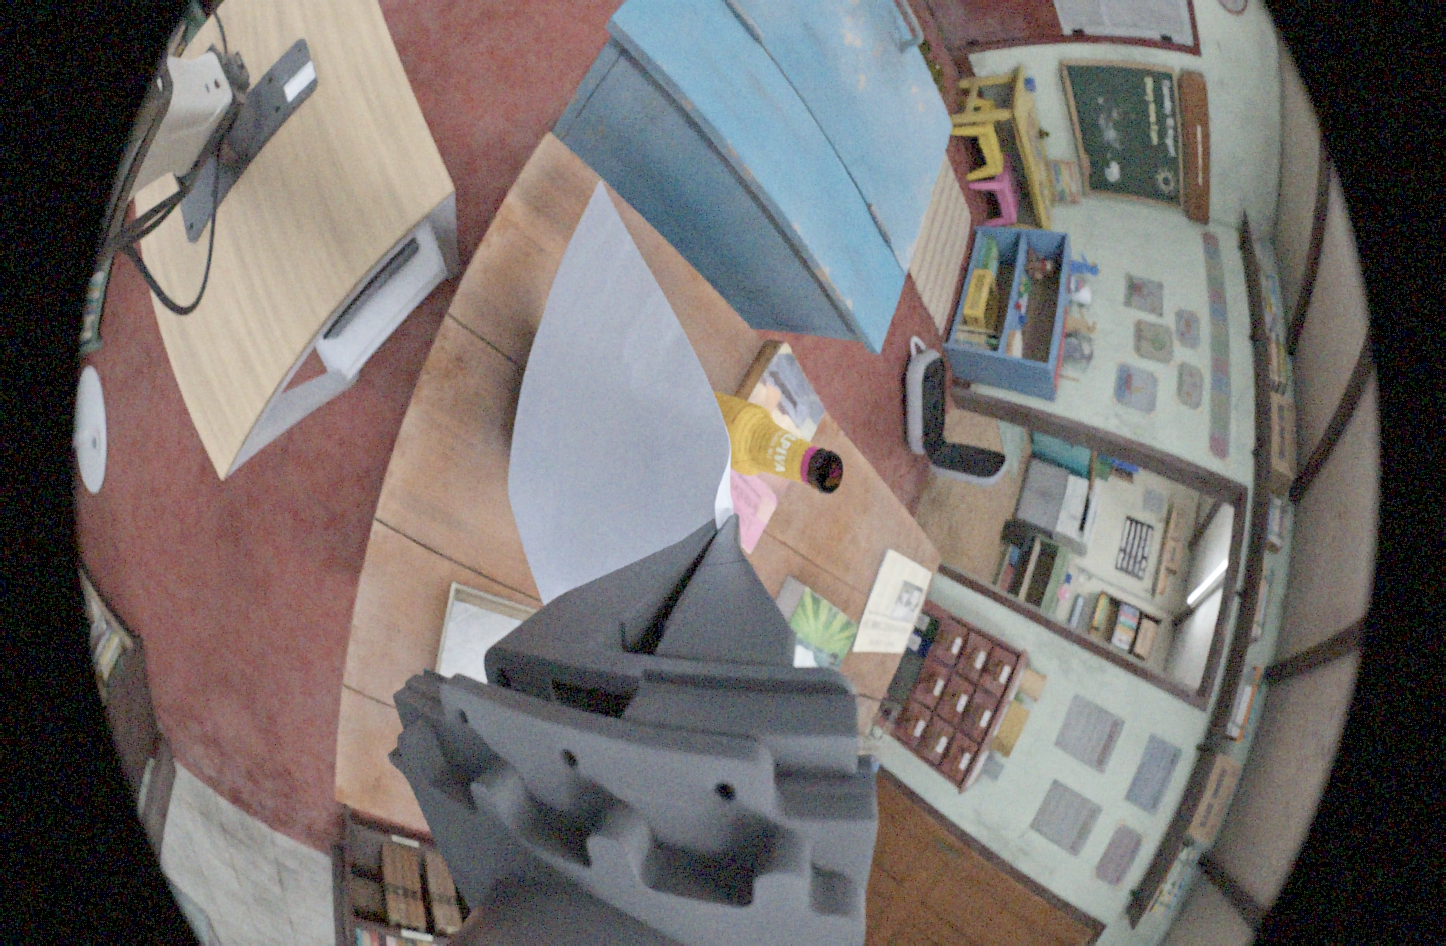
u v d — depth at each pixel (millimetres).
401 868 792
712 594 78
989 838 1379
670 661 57
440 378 324
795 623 626
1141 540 3111
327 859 715
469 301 326
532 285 359
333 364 613
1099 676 1301
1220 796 472
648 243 418
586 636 64
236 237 165
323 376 523
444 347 321
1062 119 1674
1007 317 1983
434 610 353
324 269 248
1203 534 2226
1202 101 660
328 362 612
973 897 1281
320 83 183
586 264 274
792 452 327
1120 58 1019
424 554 340
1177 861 519
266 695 611
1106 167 1644
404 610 333
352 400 754
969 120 1845
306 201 216
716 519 119
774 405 527
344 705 292
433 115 712
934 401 2143
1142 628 2709
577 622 69
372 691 314
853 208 395
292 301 231
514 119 844
